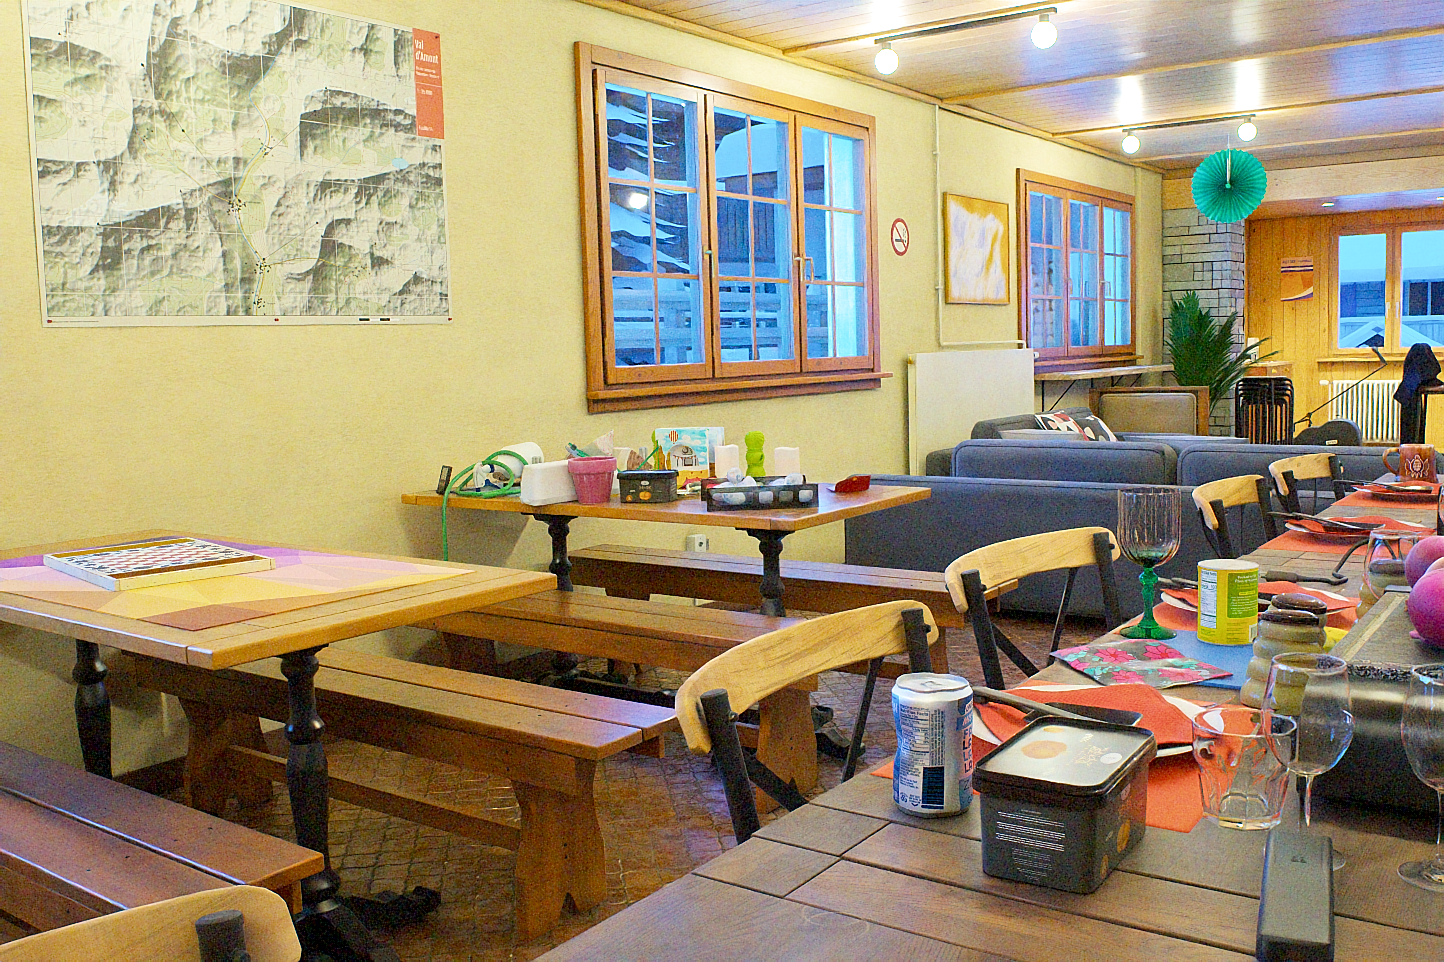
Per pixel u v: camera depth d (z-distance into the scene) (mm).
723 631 3318
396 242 4113
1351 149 9346
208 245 3576
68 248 3253
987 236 7748
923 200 7017
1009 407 7809
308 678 2434
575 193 4785
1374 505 2964
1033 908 921
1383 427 12056
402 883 2875
